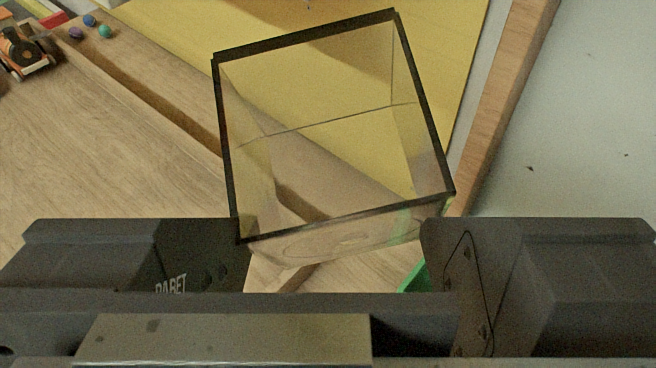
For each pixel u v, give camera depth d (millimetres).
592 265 73
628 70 265
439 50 363
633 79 266
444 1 330
